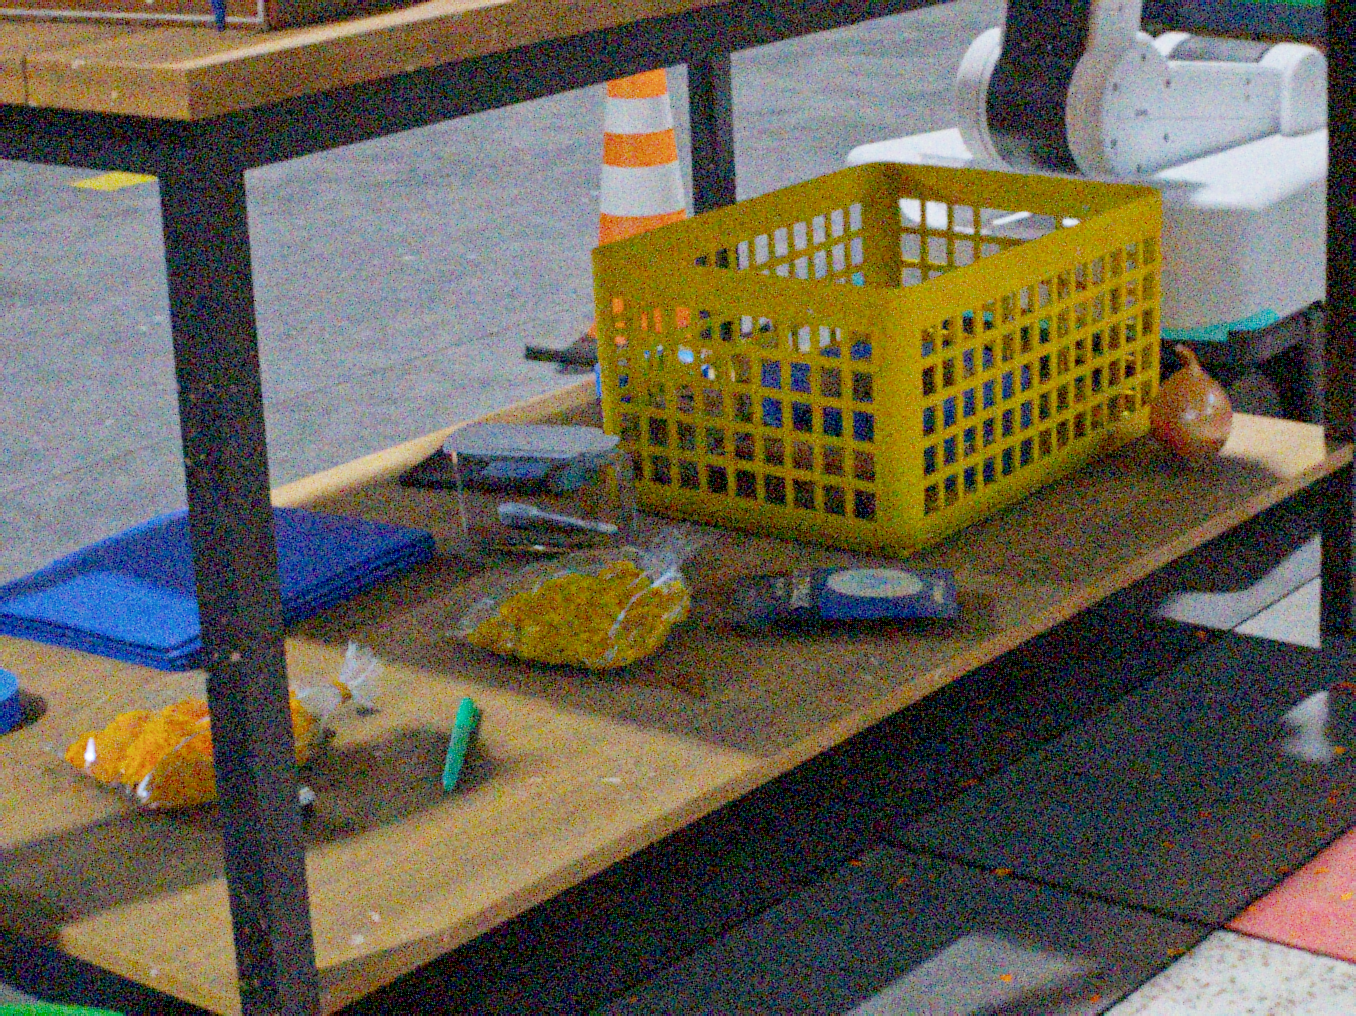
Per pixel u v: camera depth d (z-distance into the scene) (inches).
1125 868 94.57
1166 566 122.80
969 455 102.73
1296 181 125.31
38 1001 84.83
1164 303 122.74
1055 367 106.44
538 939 91.71
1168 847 95.94
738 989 87.80
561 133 224.84
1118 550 100.63
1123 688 109.79
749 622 93.89
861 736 106.56
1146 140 126.63
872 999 86.74
